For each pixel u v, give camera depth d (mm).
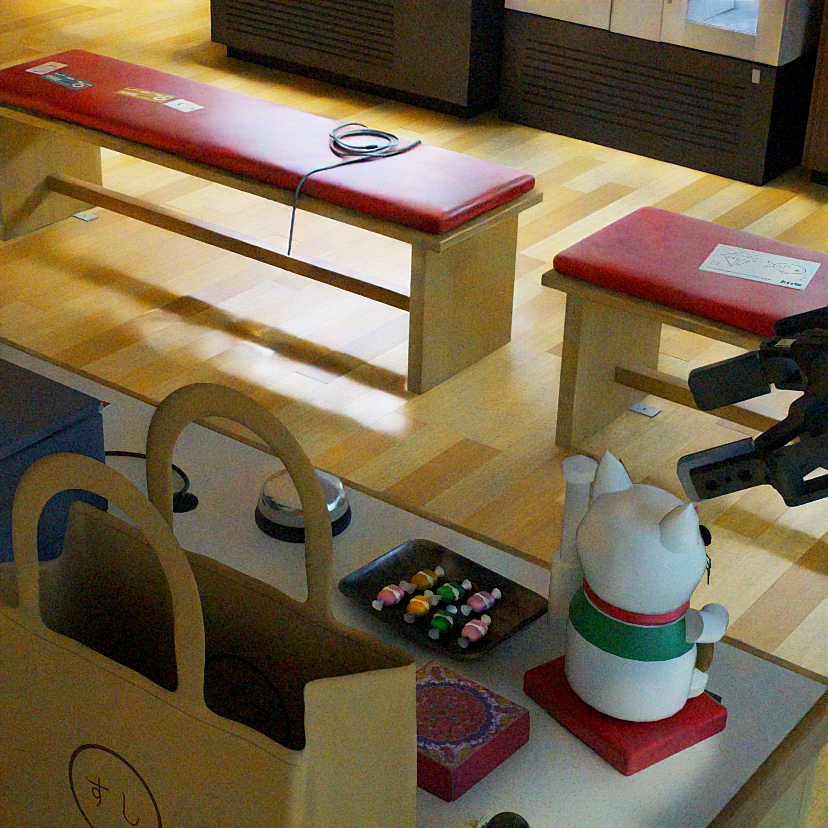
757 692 1293
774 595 3111
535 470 3488
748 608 3071
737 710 1272
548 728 1246
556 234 4631
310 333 4029
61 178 4495
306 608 959
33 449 1358
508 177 3766
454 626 1349
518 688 1288
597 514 1180
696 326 3238
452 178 3744
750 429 3675
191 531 1469
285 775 853
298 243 4516
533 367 3907
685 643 1194
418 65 5450
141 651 1072
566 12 5189
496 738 1194
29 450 1355
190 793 908
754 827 1212
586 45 5189
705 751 1229
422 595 1386
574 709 1233
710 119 5024
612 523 1166
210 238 4220
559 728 1247
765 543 3268
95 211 4672
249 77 5802
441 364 3795
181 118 4044
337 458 3506
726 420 3708
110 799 954
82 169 4611
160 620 1047
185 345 3951
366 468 3473
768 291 3256
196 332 4014
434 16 5342
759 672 1315
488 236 3791
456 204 3611
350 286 3993
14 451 1341
